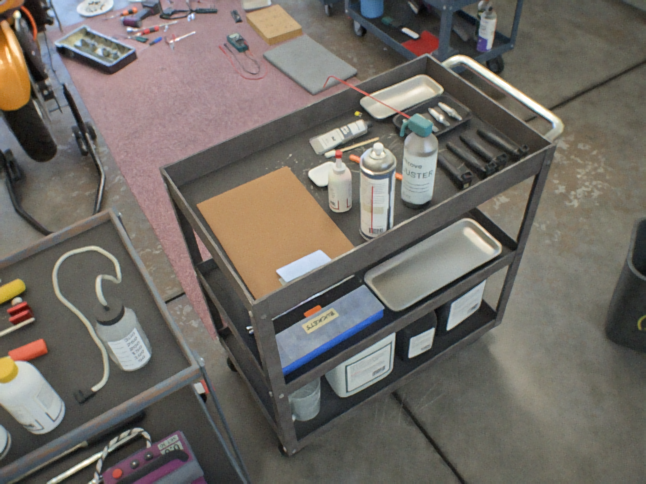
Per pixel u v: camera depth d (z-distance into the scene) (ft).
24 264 4.010
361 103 4.947
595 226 7.387
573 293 6.769
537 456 5.611
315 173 4.522
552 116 4.540
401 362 5.857
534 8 10.818
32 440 3.189
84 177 8.609
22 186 8.576
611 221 7.422
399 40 9.580
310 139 4.799
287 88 9.654
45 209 8.233
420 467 5.623
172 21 11.315
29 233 7.955
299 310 5.045
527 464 5.569
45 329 3.654
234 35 10.596
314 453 5.780
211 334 6.724
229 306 5.119
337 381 5.430
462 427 5.847
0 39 7.088
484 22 8.867
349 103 5.006
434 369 6.275
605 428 5.736
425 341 5.678
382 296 5.073
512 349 6.363
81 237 4.136
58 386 3.393
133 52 10.378
